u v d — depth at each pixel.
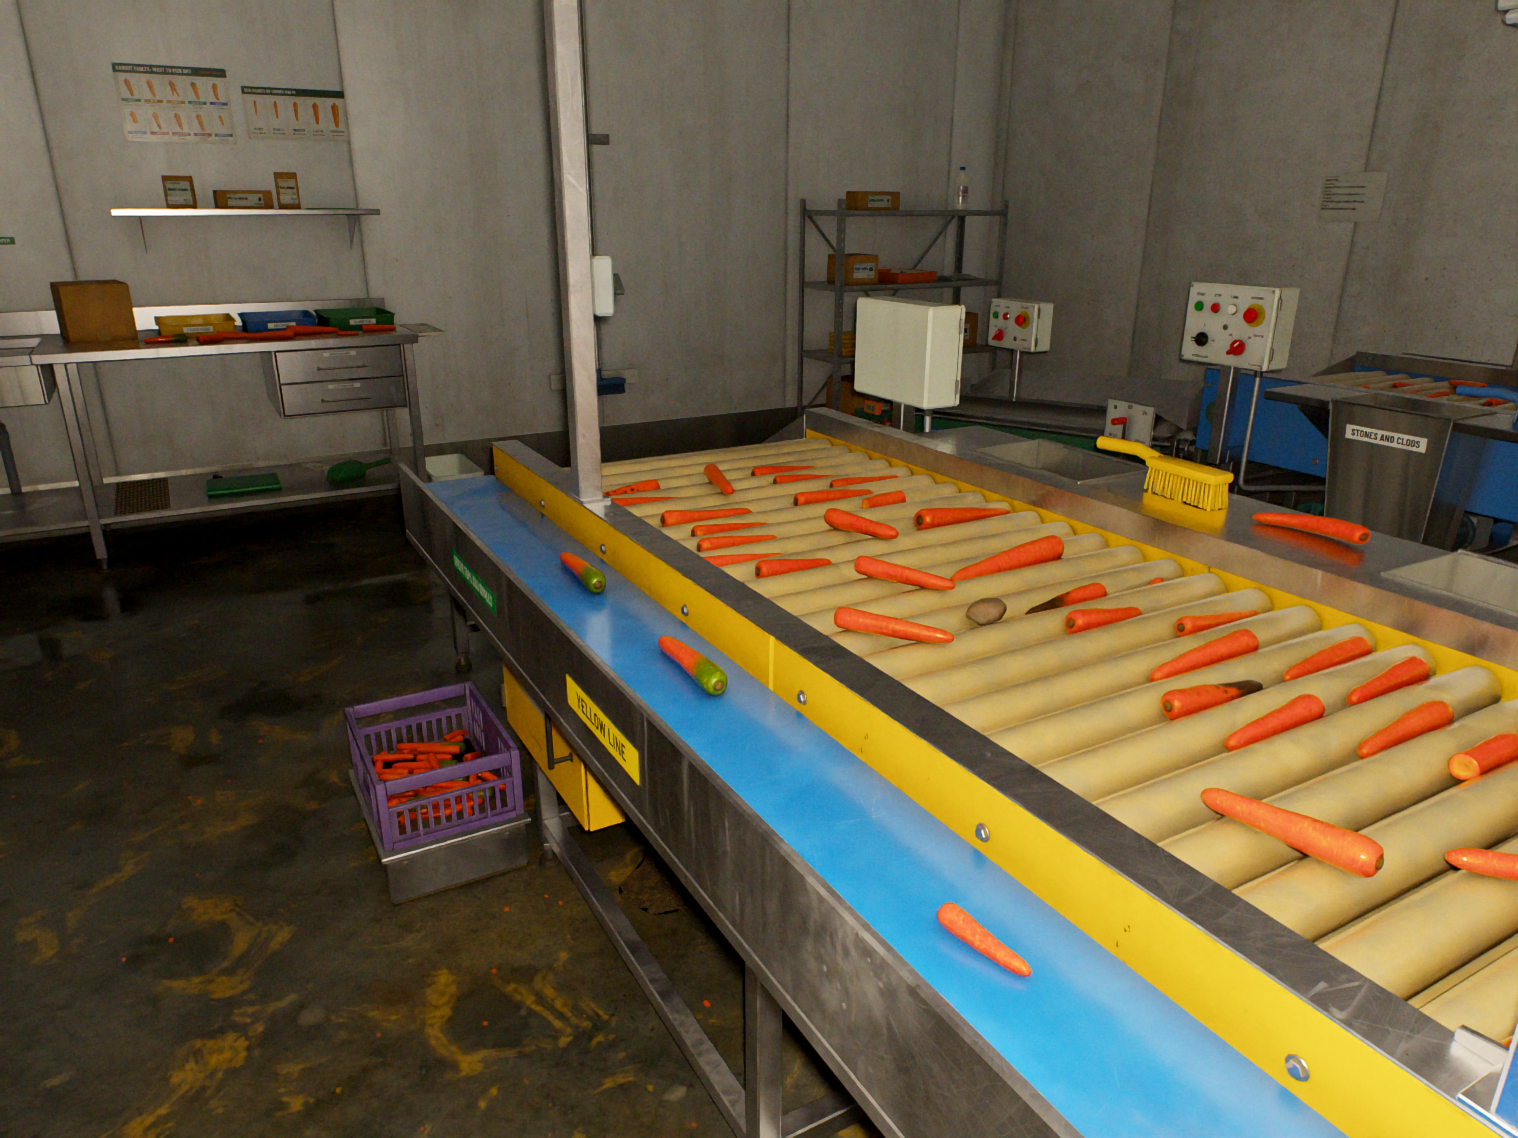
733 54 5.505
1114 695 1.161
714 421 6.101
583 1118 1.699
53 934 2.119
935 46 6.091
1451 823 0.929
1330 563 1.427
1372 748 1.068
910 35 5.989
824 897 0.769
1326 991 0.651
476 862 2.277
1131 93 5.576
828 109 5.872
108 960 2.047
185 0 4.290
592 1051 1.833
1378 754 1.042
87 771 2.724
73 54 4.164
